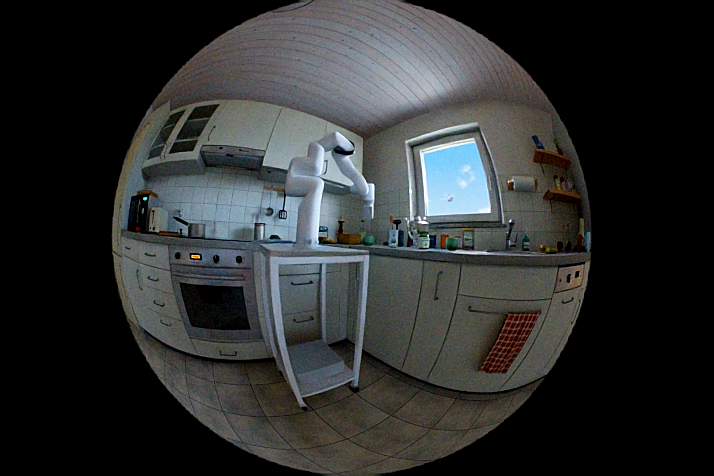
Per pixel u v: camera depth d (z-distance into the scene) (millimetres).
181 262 422
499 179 727
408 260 780
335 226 1780
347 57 568
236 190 1084
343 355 1003
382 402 475
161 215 379
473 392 259
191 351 292
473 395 234
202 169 767
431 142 1312
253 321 695
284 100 1069
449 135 1145
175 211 642
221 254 609
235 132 745
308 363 562
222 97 603
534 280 235
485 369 269
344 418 342
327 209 1710
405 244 1452
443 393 412
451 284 583
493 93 359
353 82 906
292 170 609
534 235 474
